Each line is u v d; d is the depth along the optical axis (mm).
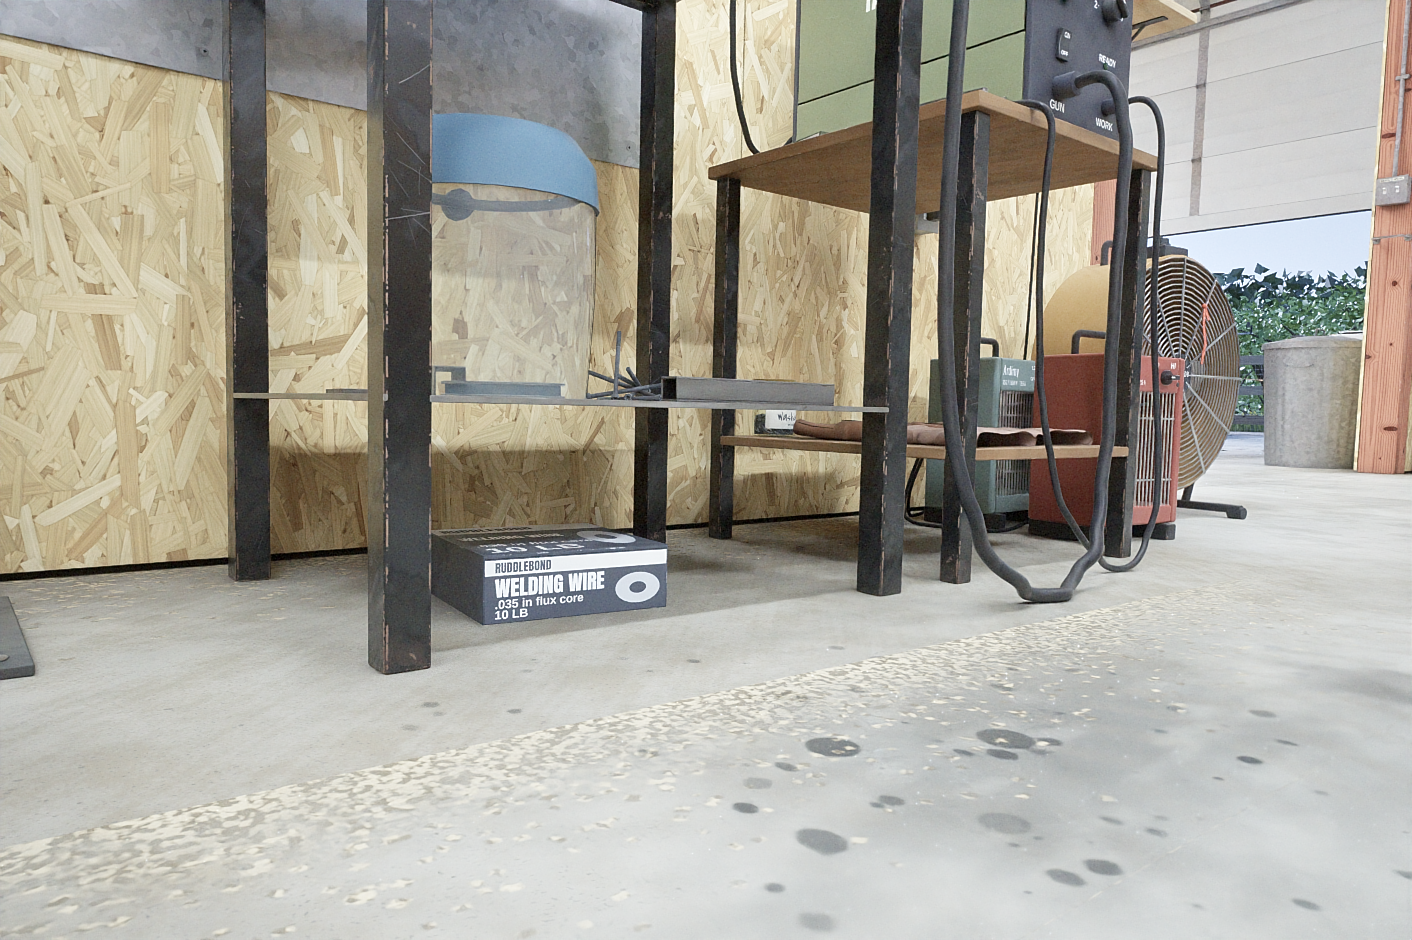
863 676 798
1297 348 4565
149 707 677
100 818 498
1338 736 672
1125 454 1483
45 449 1122
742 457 1801
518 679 767
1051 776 585
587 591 1006
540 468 1535
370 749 605
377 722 657
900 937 402
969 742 643
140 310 1173
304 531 1312
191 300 1207
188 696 704
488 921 407
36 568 1125
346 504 1346
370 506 782
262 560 1157
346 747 608
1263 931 413
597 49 1544
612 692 738
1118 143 1388
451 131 836
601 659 833
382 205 744
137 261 1167
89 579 1143
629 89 1587
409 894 428
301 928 399
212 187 1213
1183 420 2253
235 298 1119
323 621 953
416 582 778
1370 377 4229
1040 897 438
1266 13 7613
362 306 1341
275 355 1273
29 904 413
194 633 893
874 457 1143
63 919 401
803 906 425
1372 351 4220
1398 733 682
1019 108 1232
